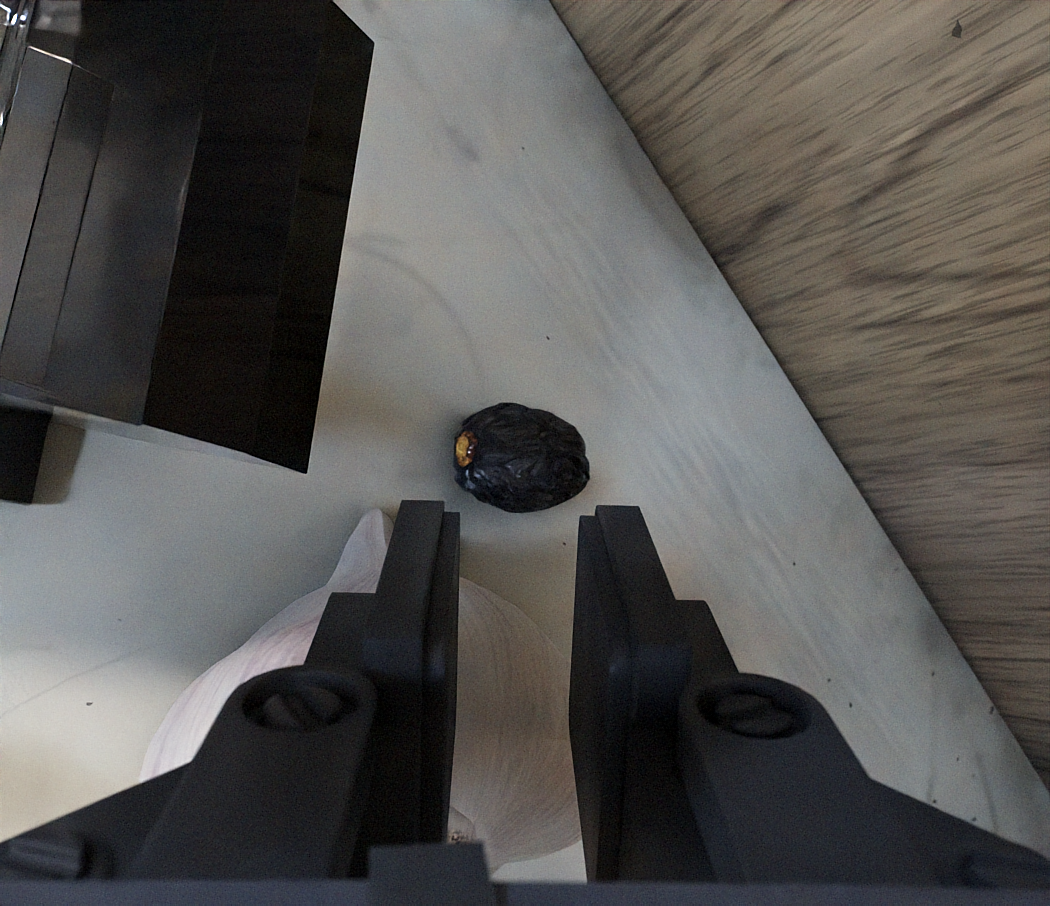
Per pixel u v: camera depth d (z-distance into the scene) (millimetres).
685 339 236
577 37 236
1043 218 183
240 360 110
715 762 76
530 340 216
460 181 213
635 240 233
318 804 70
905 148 194
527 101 224
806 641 241
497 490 190
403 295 203
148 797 78
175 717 142
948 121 185
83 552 169
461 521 203
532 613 207
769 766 76
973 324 207
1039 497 221
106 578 170
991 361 209
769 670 234
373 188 203
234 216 110
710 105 221
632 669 91
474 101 218
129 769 168
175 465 178
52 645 165
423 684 91
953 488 237
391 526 186
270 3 115
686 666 90
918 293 212
